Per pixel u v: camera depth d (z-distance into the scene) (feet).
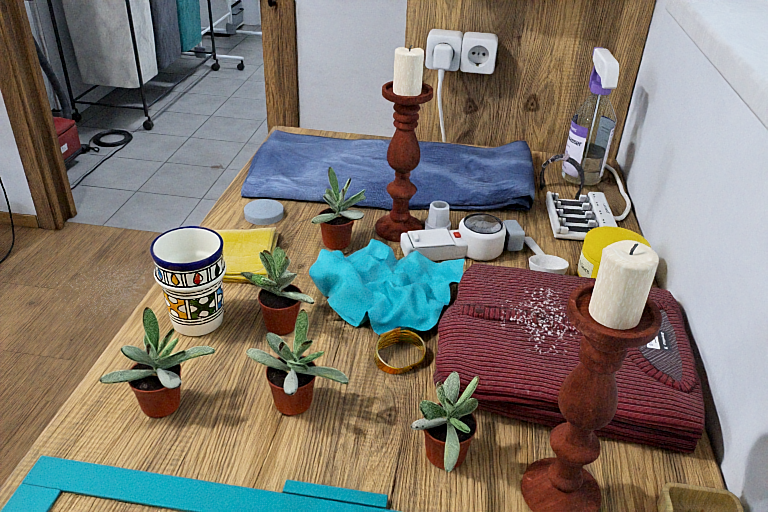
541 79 4.162
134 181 9.823
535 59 4.100
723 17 2.441
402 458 2.220
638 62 4.019
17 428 5.907
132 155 10.539
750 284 2.206
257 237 3.220
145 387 2.235
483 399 2.309
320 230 3.401
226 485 2.087
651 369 2.376
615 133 4.280
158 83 13.276
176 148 10.817
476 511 2.062
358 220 3.499
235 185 3.766
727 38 2.198
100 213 9.026
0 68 7.455
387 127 7.200
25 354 6.692
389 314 2.750
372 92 7.010
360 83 6.975
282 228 3.402
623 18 3.897
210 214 3.489
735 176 2.430
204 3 15.678
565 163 3.947
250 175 3.771
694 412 2.232
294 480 2.106
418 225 3.410
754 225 2.228
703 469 2.233
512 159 3.920
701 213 2.728
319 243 3.299
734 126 2.493
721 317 2.408
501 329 2.534
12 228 8.158
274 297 2.662
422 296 2.801
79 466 2.123
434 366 2.597
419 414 2.386
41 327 7.042
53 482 2.070
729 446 2.221
